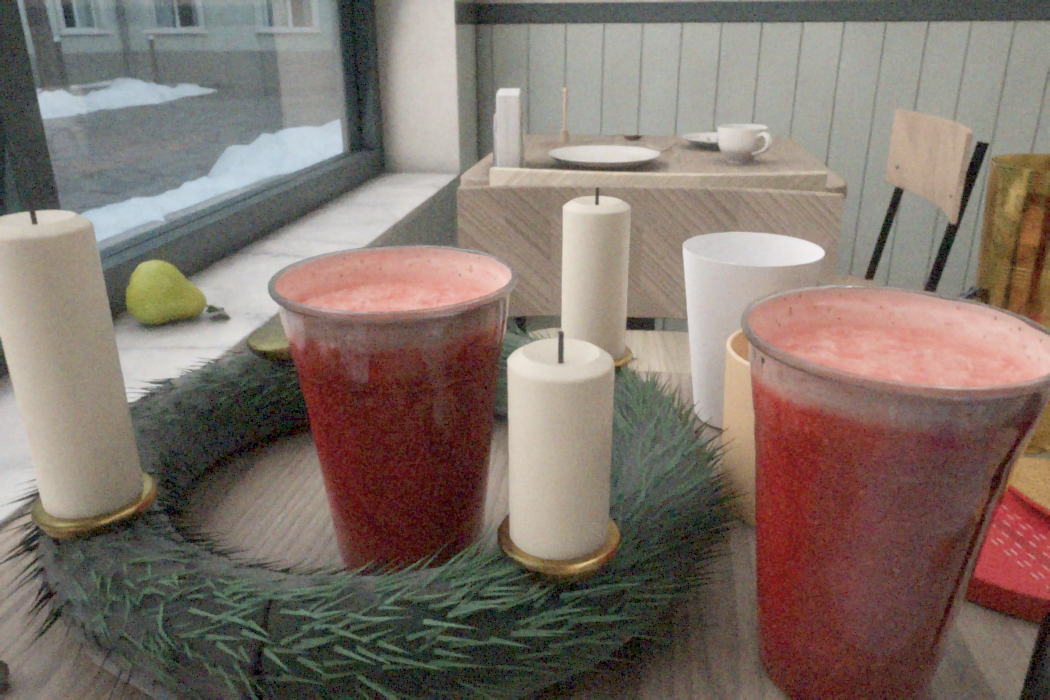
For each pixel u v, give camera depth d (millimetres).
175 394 435
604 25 2062
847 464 249
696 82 2075
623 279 446
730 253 525
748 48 2029
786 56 2023
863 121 2051
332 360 302
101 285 299
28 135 864
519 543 292
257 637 265
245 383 466
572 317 452
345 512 339
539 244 921
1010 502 406
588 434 271
